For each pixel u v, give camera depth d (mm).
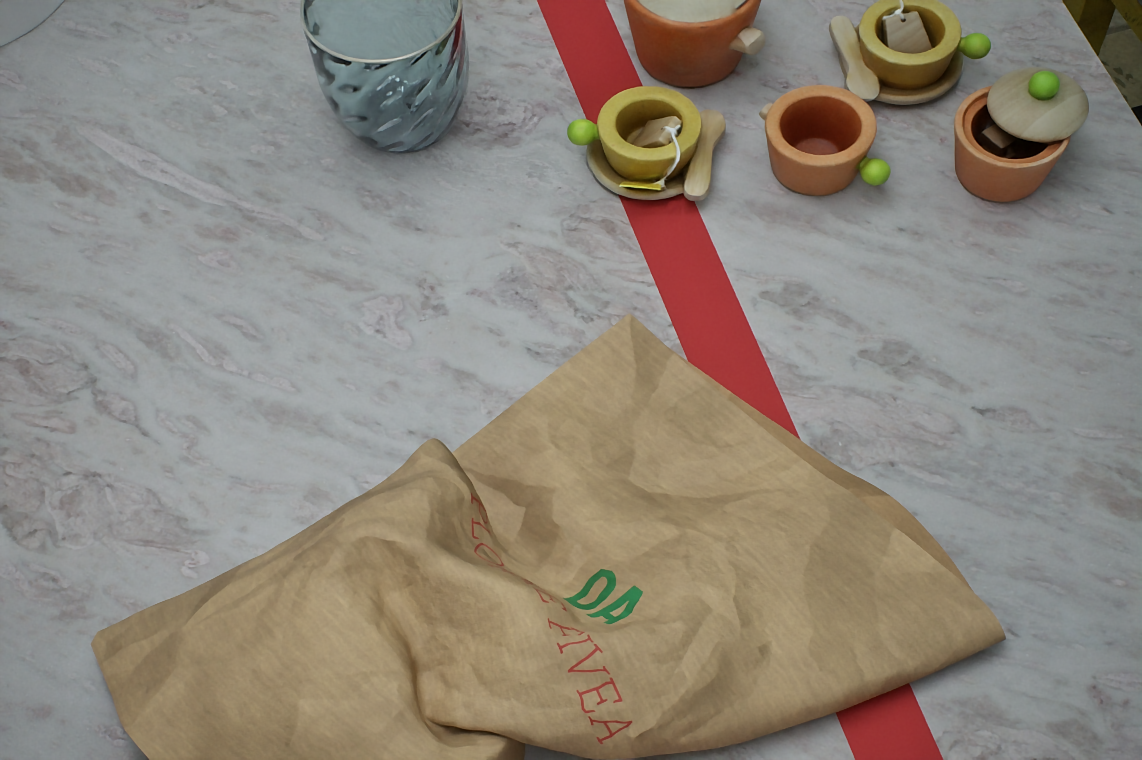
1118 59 1916
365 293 944
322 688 759
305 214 971
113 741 823
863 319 925
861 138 935
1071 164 970
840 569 823
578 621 797
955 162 958
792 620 802
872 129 937
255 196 979
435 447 861
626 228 959
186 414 910
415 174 983
